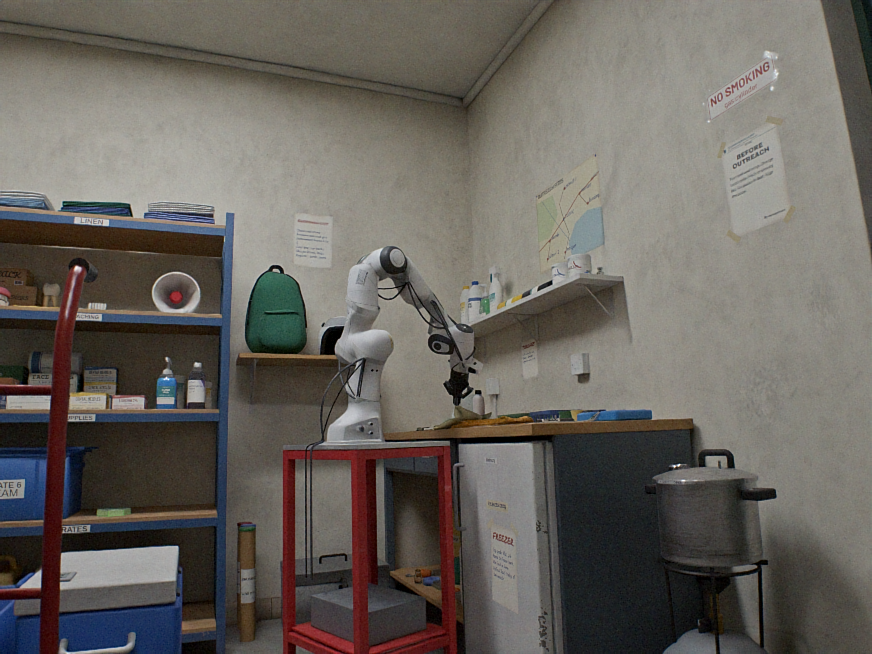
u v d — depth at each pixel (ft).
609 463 5.792
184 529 9.030
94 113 9.595
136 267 9.439
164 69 10.149
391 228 11.202
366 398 6.703
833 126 4.937
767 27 5.570
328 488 9.942
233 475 9.433
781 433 5.331
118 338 9.162
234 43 10.159
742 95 5.844
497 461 6.226
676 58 6.725
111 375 8.576
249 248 10.164
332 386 10.273
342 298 10.615
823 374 4.973
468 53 10.710
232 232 8.600
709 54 6.260
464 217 11.822
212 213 8.812
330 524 9.849
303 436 9.944
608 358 7.736
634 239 7.340
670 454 6.084
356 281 6.940
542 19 9.565
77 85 9.567
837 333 4.869
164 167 9.870
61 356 2.819
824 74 5.015
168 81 10.140
